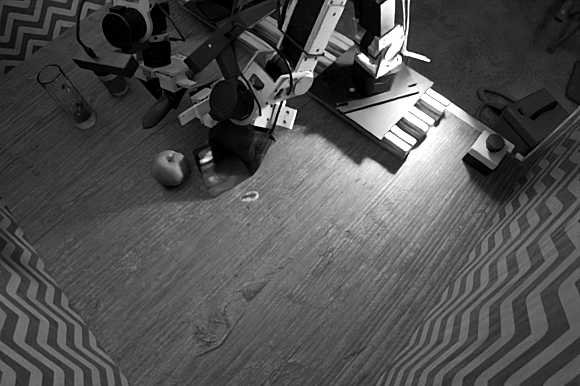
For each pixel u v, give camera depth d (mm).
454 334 457
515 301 362
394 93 819
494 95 1903
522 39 2098
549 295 304
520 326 313
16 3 879
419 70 1992
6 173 827
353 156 814
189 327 663
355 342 643
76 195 793
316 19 517
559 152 607
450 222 737
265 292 688
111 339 656
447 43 2084
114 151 841
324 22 512
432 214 746
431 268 697
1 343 392
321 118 863
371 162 806
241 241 734
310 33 533
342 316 664
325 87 846
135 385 619
